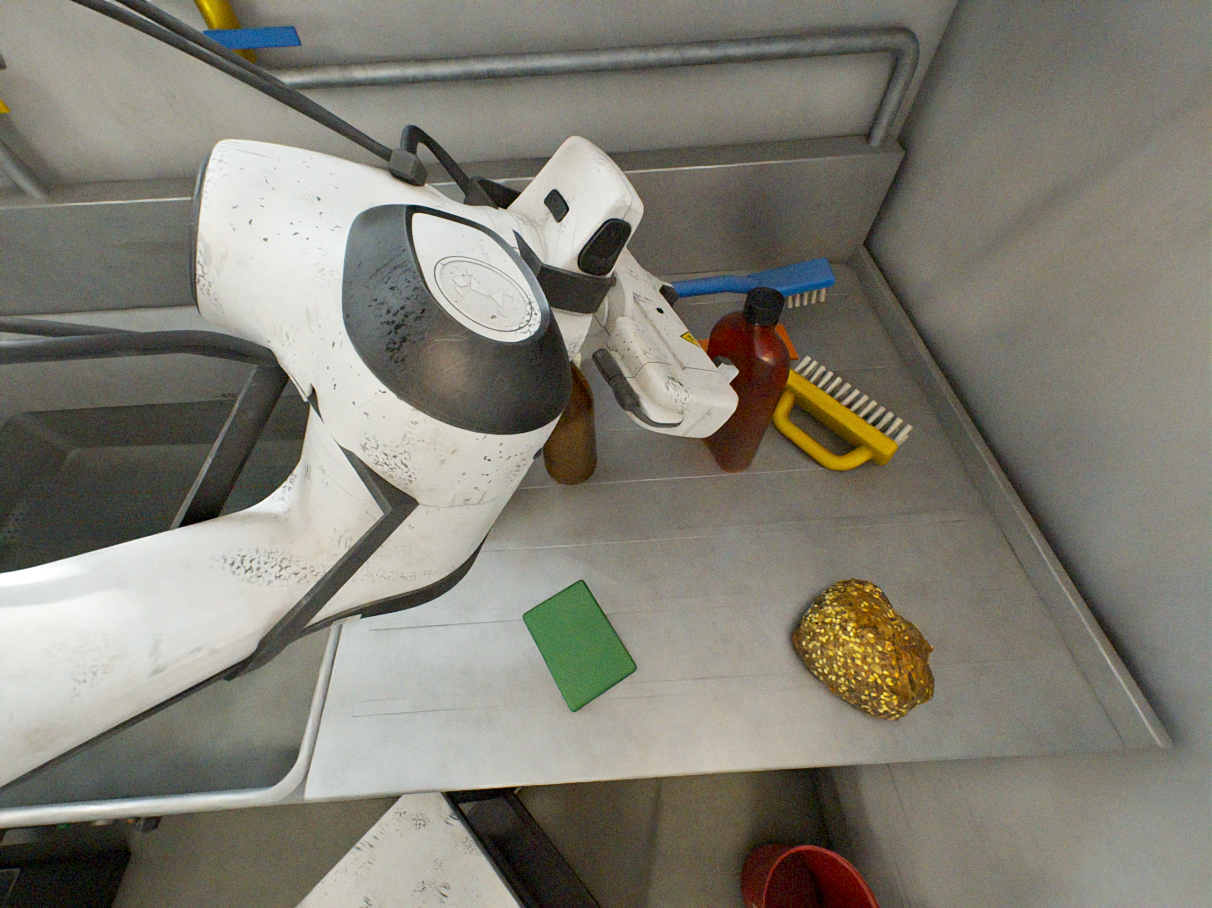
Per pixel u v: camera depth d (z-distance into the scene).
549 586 0.501
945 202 0.601
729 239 0.732
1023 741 0.414
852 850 0.949
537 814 1.087
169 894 1.038
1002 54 0.513
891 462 0.567
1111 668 0.416
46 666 0.146
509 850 0.882
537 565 0.514
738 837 1.053
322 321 0.166
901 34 0.557
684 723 0.429
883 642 0.417
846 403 0.549
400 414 0.159
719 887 1.010
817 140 0.668
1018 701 0.430
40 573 0.162
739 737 0.421
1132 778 0.432
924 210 0.638
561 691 0.436
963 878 0.651
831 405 0.549
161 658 0.165
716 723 0.428
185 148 0.647
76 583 0.164
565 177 0.259
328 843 1.073
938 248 0.617
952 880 0.672
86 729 0.149
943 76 0.593
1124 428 0.418
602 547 0.522
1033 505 0.508
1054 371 0.476
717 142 0.674
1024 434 0.513
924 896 0.736
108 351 0.156
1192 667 0.383
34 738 0.137
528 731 0.429
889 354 0.662
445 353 0.156
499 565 0.515
